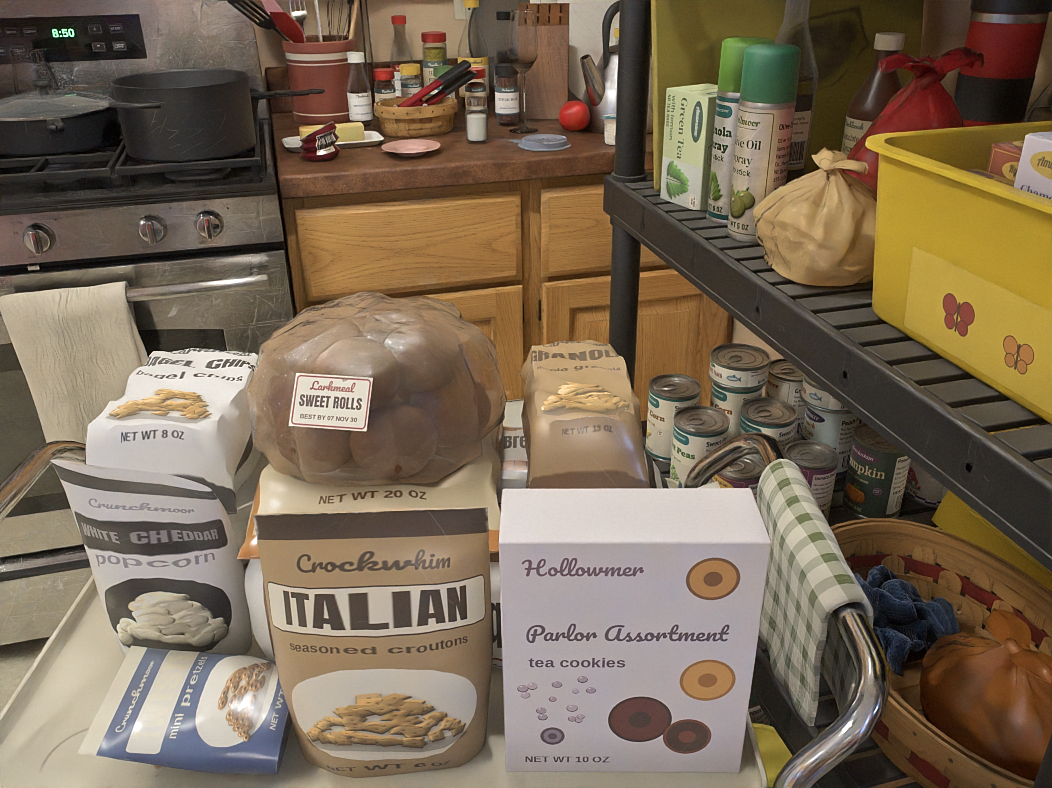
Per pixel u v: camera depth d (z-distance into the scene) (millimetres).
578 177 1727
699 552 550
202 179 1585
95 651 753
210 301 1571
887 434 711
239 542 798
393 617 590
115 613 709
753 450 890
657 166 1168
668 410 1316
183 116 1482
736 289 927
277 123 1975
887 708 830
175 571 685
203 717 626
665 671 595
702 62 1145
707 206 1101
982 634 1012
